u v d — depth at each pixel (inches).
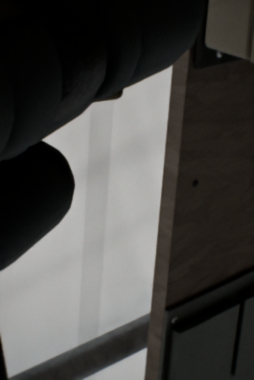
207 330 38.05
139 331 59.51
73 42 3.10
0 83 2.82
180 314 37.22
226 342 39.37
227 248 38.43
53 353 58.11
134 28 3.32
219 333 38.76
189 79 33.38
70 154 53.83
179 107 33.83
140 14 3.37
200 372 38.70
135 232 60.08
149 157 58.66
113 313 61.03
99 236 57.70
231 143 36.35
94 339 58.11
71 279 57.12
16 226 5.15
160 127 58.46
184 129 34.07
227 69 34.73
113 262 59.41
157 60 3.52
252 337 40.75
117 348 58.06
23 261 53.75
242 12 31.18
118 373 63.47
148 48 3.42
